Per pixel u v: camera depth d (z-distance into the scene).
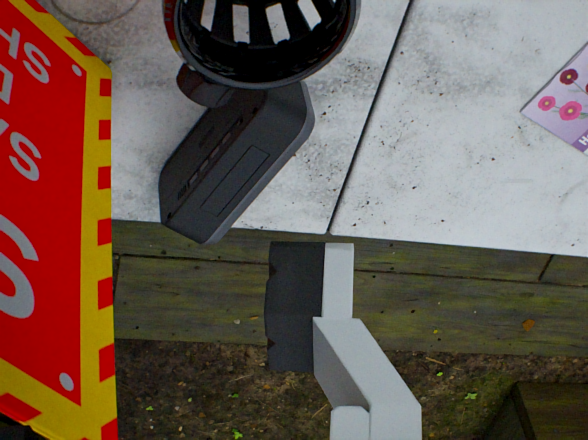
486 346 2.157
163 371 2.010
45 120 0.503
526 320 2.115
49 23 0.561
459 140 0.718
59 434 0.389
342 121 0.684
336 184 0.729
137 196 0.700
